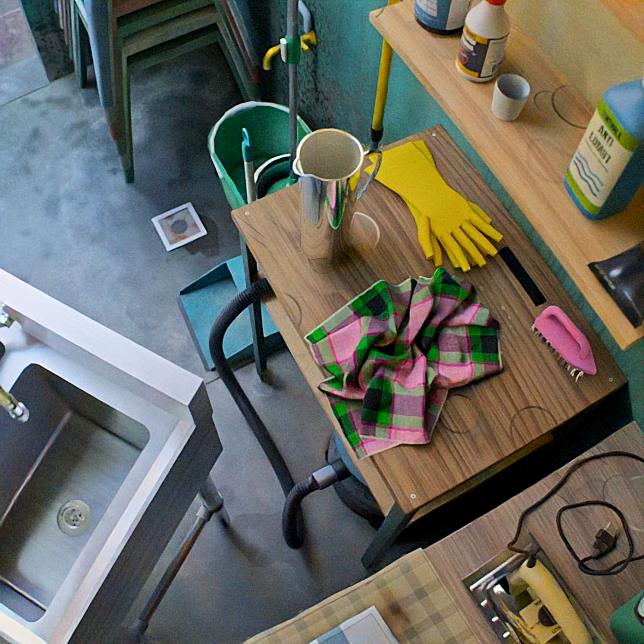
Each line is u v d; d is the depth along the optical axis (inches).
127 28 74.39
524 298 51.50
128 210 91.04
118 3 71.31
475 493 77.33
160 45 80.24
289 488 75.94
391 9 43.10
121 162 89.10
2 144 95.34
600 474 46.54
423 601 42.99
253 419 78.10
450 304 49.88
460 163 56.22
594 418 55.62
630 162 32.38
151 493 43.80
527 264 52.65
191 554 74.10
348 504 72.84
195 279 87.18
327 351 49.13
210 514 64.68
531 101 40.29
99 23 70.83
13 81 100.00
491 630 42.41
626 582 43.57
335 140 45.43
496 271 52.35
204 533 75.05
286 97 89.33
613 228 36.88
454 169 55.96
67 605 41.24
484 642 42.11
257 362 78.50
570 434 60.41
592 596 43.23
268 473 77.87
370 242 53.08
